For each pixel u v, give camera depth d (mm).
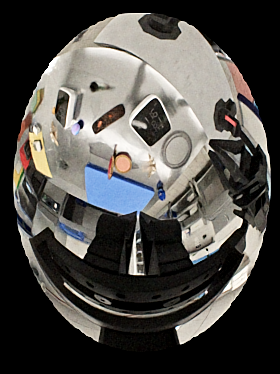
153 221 51
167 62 188
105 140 278
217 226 1238
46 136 172
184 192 2147
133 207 549
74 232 998
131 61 125
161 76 158
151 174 400
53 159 265
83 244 1400
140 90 187
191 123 248
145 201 513
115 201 495
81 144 267
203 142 294
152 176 409
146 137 259
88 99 174
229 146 70
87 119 215
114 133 267
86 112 199
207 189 1759
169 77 238
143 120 212
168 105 217
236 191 81
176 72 215
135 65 135
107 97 187
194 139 289
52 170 305
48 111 112
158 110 197
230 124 227
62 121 154
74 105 159
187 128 263
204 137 278
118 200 490
